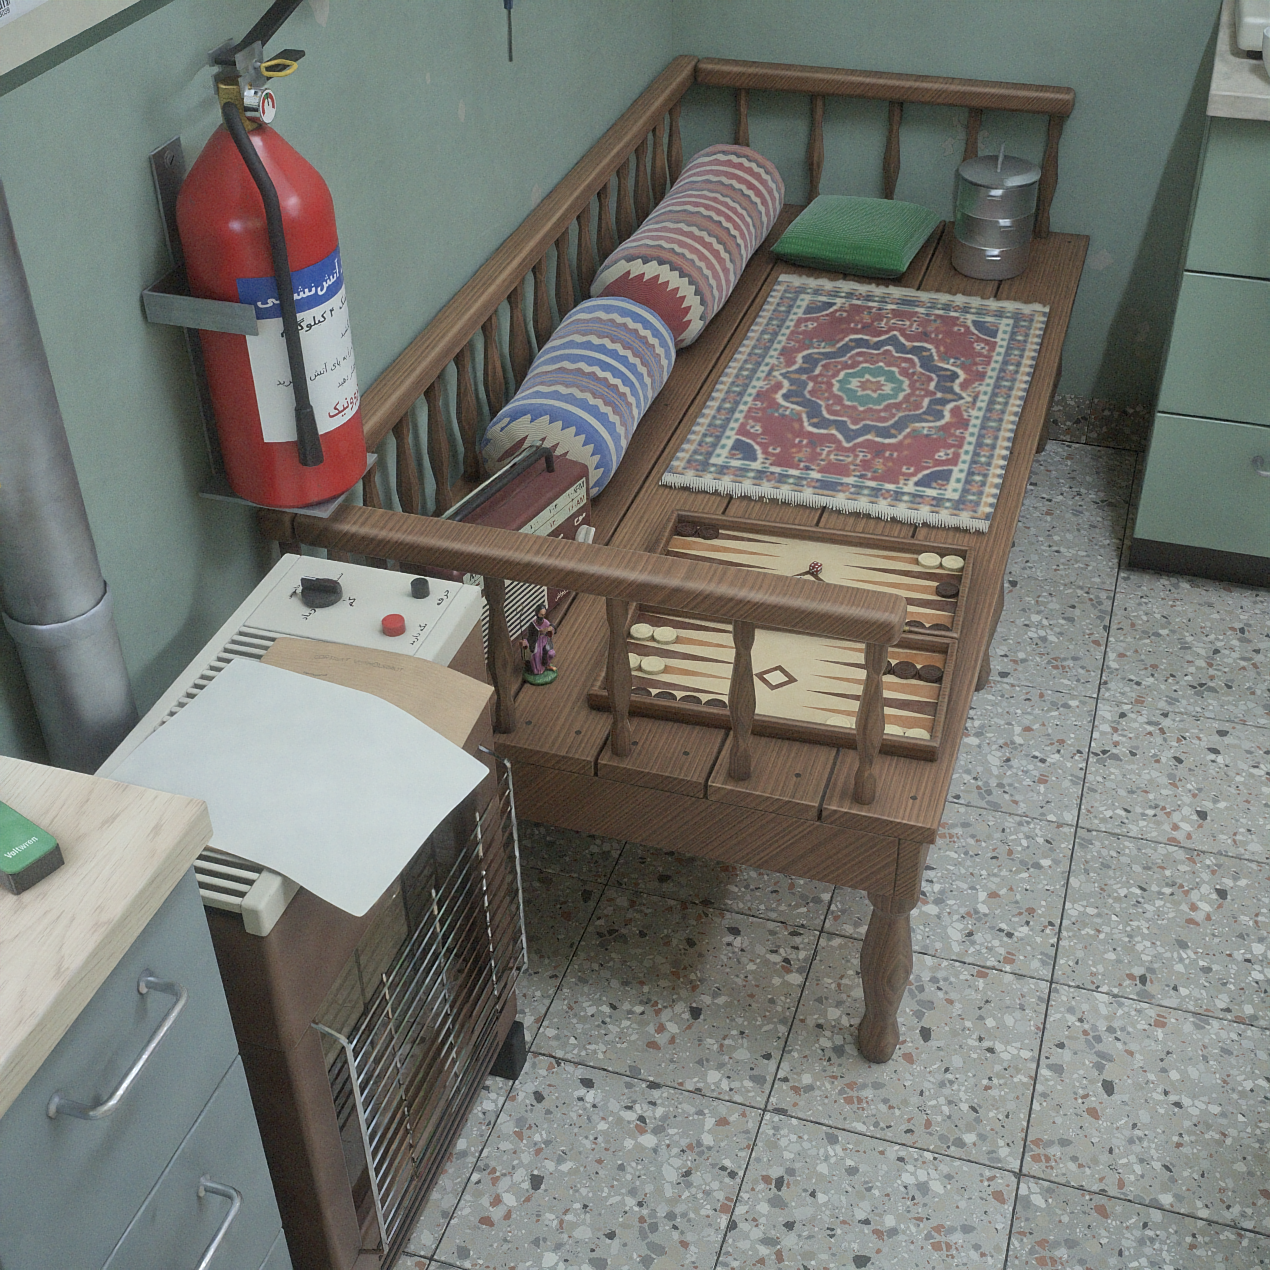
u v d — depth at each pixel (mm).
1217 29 2708
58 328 1443
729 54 2982
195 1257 1328
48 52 1369
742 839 1857
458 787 1443
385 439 2122
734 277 2678
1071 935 2198
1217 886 2263
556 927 2227
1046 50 2809
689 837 1881
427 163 2101
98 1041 1131
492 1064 1951
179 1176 1278
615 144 2648
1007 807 2396
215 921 1333
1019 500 2269
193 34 1562
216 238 1497
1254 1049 2042
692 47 2995
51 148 1393
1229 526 2692
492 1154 1944
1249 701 2576
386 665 1532
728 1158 1933
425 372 2070
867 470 2328
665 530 2179
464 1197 1898
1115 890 2261
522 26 2321
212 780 1402
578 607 2091
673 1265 1824
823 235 2839
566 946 2200
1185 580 2838
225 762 1416
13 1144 1055
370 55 1906
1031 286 2801
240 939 1330
